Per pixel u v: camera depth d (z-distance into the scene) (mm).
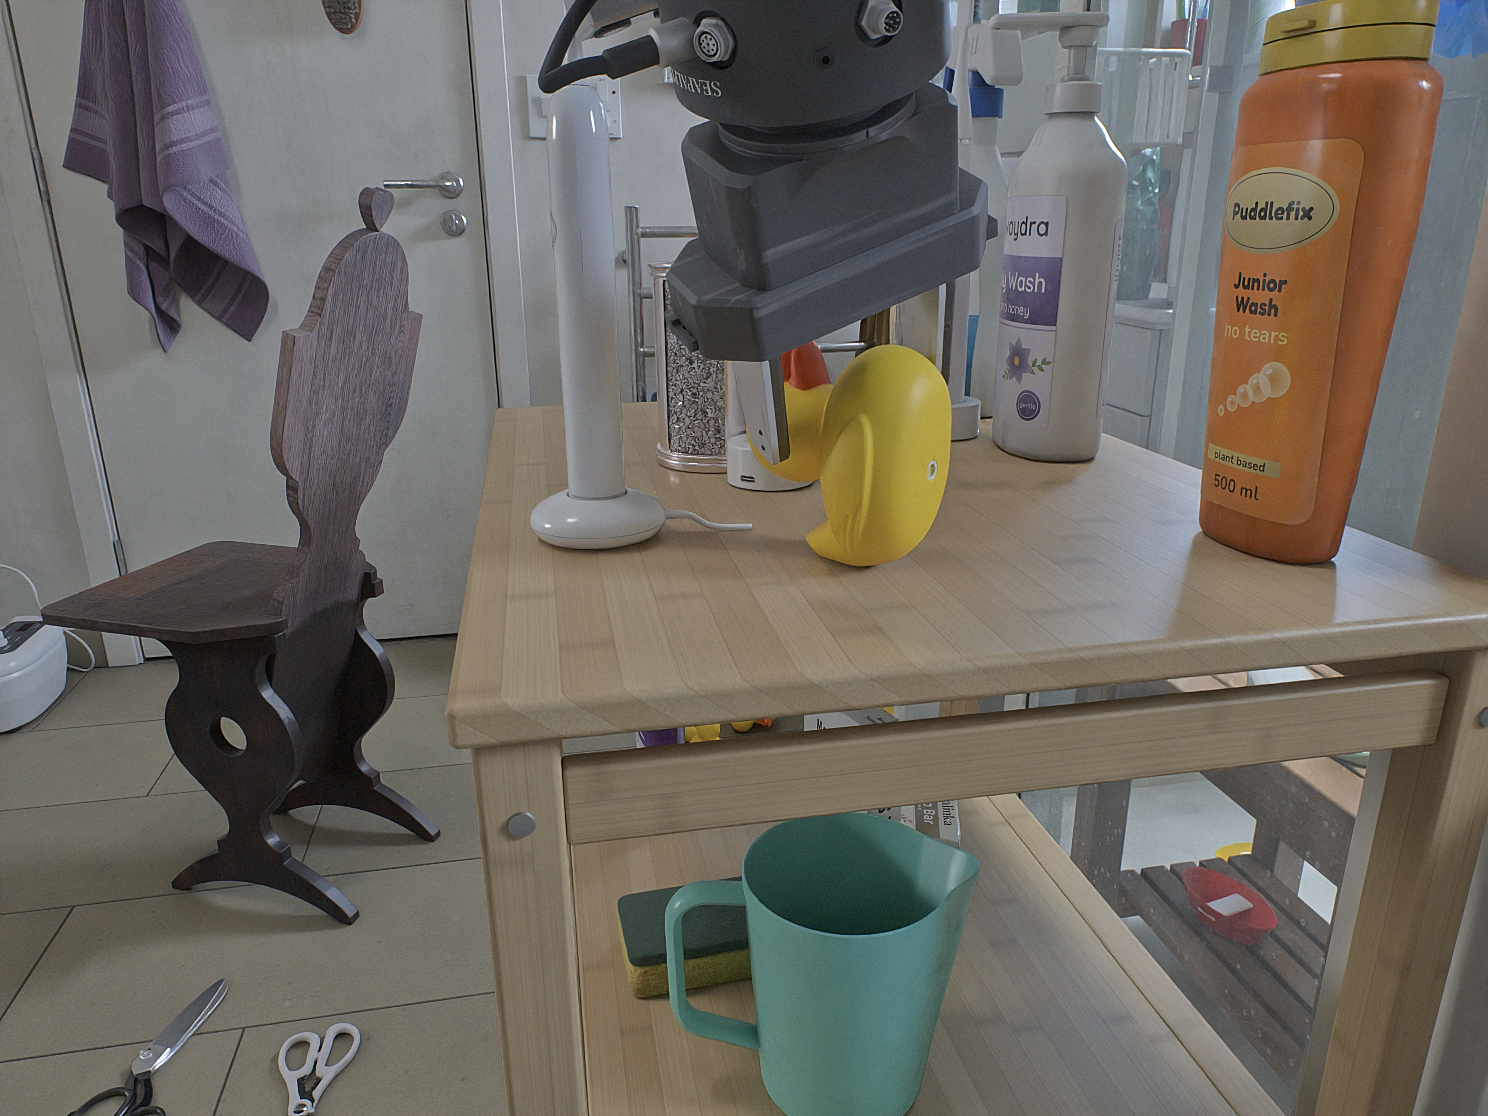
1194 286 1410
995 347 731
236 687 1371
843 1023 513
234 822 1451
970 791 377
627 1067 591
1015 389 618
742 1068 590
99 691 2170
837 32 283
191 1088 1181
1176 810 1606
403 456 2283
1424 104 370
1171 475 584
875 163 333
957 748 370
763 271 339
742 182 319
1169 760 390
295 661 1421
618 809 351
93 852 1620
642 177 2197
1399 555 447
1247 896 1182
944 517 507
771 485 553
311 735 1540
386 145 2087
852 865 601
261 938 1425
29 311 2051
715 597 404
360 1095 1169
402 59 2046
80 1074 1201
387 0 2010
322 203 2097
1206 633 366
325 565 1402
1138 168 1707
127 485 2190
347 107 2053
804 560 446
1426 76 369
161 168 1865
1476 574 458
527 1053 367
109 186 1957
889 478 395
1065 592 406
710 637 366
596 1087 578
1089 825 1210
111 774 1847
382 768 1860
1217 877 1211
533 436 698
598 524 452
